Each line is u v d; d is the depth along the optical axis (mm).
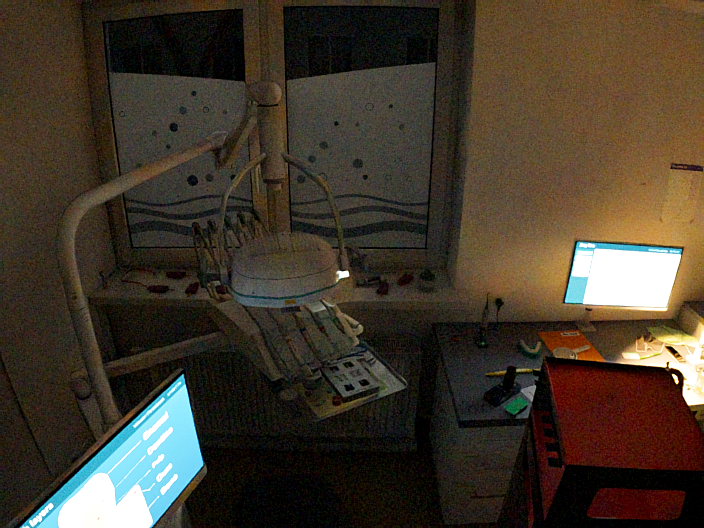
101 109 2140
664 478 934
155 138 2227
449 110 2132
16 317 1645
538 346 2080
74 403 2046
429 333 2397
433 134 2198
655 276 1895
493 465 1859
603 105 1899
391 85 2114
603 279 1935
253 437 2555
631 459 992
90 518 718
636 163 2002
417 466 2443
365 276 2412
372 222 2396
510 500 1526
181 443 962
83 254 2163
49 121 1818
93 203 983
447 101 2114
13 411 1592
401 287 2301
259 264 971
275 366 1500
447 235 2414
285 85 2115
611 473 960
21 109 1616
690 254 2185
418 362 2262
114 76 2097
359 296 2217
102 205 2340
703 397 1737
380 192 2330
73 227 923
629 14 1723
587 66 1833
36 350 1771
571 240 2172
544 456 1263
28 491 1627
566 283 1967
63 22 1821
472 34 1837
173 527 1299
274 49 2030
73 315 967
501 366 2021
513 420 1720
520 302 2316
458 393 1864
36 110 1716
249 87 1095
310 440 2542
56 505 645
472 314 2348
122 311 2378
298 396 1685
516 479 1482
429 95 2129
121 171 2297
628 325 2300
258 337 1533
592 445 1047
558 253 2201
